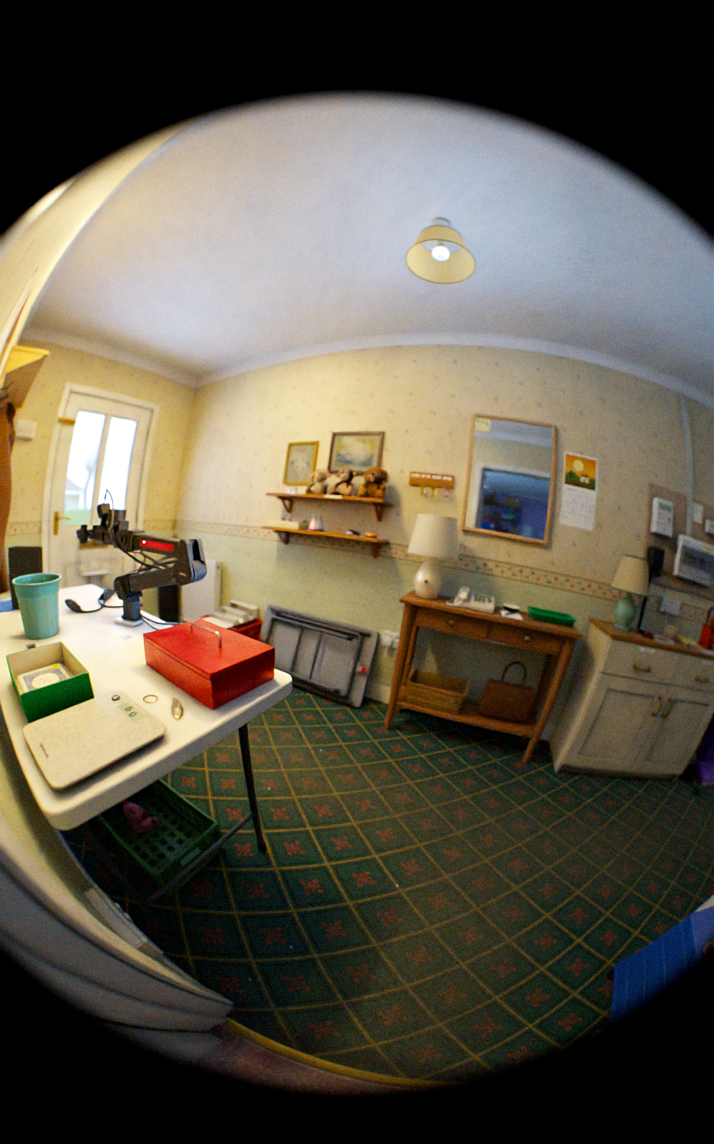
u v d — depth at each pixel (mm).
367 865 813
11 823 104
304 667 2054
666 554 1179
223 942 422
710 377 640
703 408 852
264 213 555
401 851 883
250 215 553
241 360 2032
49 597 560
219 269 903
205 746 439
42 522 1431
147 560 2451
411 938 516
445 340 1503
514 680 1666
